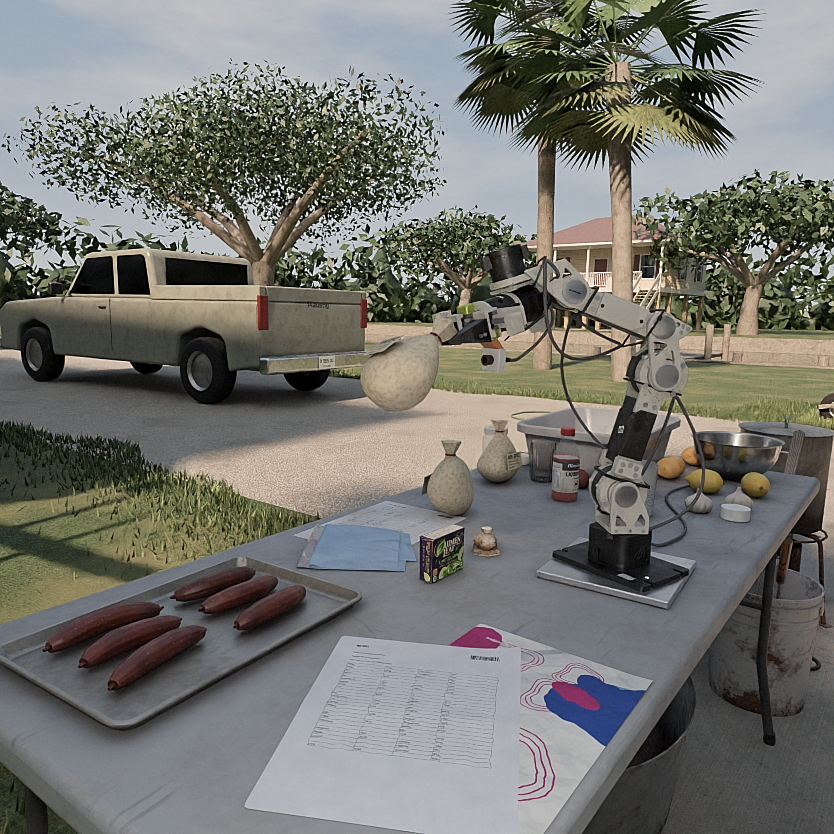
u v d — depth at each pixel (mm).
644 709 750
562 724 711
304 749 664
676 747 1460
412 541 1259
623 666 832
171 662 819
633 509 1076
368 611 966
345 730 693
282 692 761
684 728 1650
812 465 2592
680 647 883
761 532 1359
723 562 1189
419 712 723
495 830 567
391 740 679
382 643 872
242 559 1116
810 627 1985
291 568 1119
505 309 958
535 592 1043
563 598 1023
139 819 576
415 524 1358
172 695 751
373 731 693
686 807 1644
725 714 2023
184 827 567
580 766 648
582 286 1012
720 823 1598
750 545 1281
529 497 1575
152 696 749
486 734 691
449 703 743
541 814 587
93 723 704
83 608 964
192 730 693
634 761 1536
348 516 1403
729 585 1089
